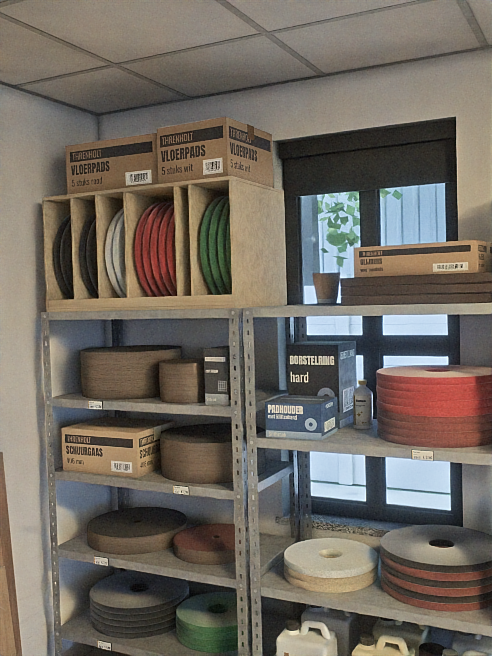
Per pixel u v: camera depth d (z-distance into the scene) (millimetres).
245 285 2536
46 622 2967
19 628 2740
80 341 3173
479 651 2240
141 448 2732
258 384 2985
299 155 2897
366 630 2821
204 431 2818
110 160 2745
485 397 2217
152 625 2800
